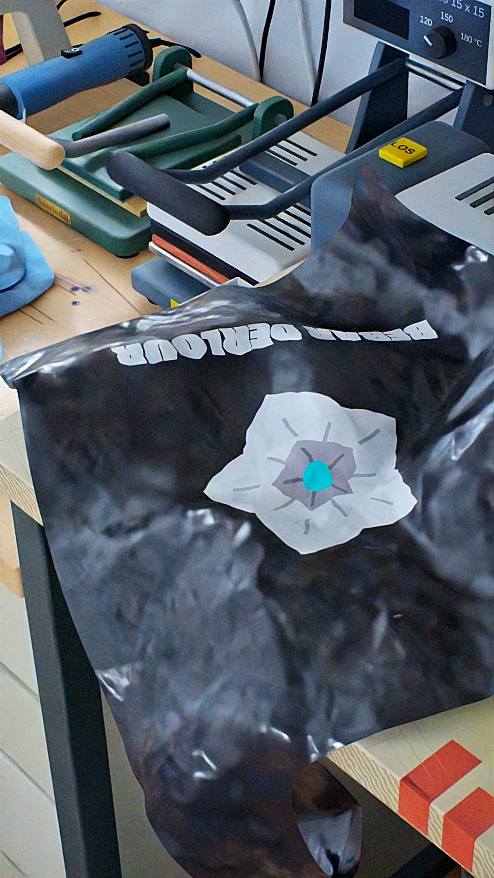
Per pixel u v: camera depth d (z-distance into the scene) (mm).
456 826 770
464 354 991
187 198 1213
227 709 845
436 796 782
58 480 942
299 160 1361
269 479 927
